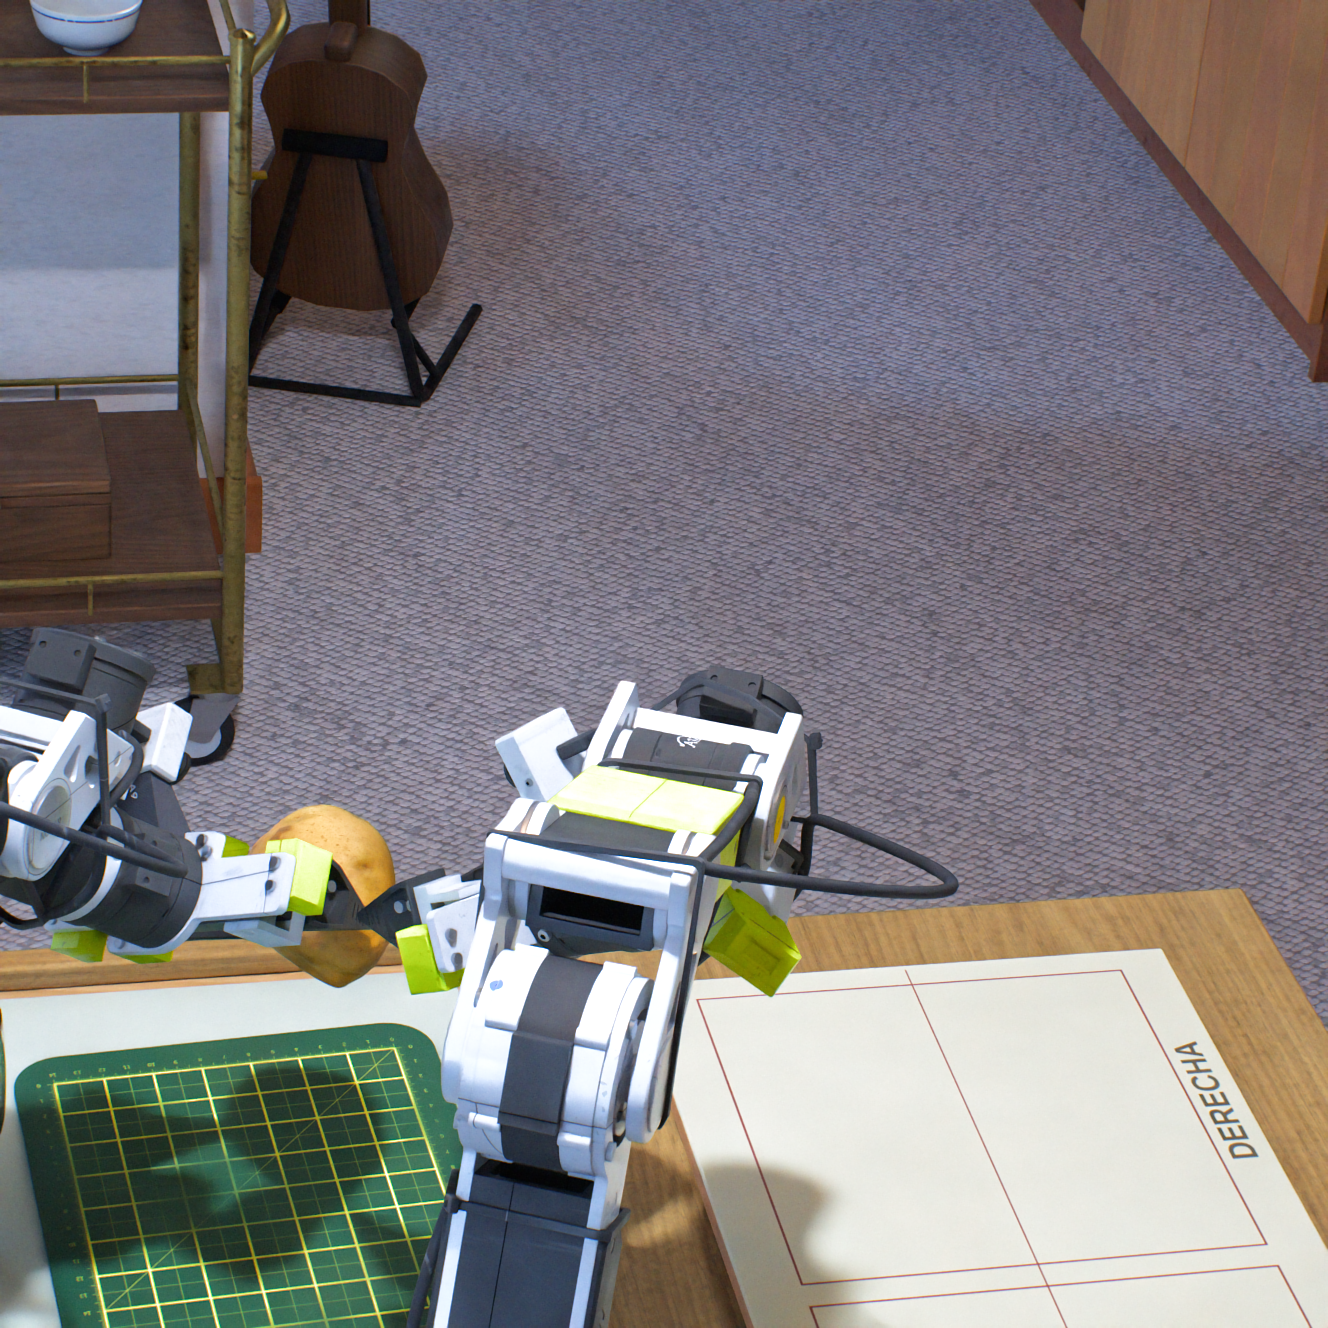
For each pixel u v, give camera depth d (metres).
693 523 4.331
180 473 3.934
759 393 4.624
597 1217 1.394
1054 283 4.957
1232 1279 1.843
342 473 4.374
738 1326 1.806
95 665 1.653
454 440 4.463
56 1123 1.896
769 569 4.252
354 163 4.374
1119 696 4.068
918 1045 1.988
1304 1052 2.027
